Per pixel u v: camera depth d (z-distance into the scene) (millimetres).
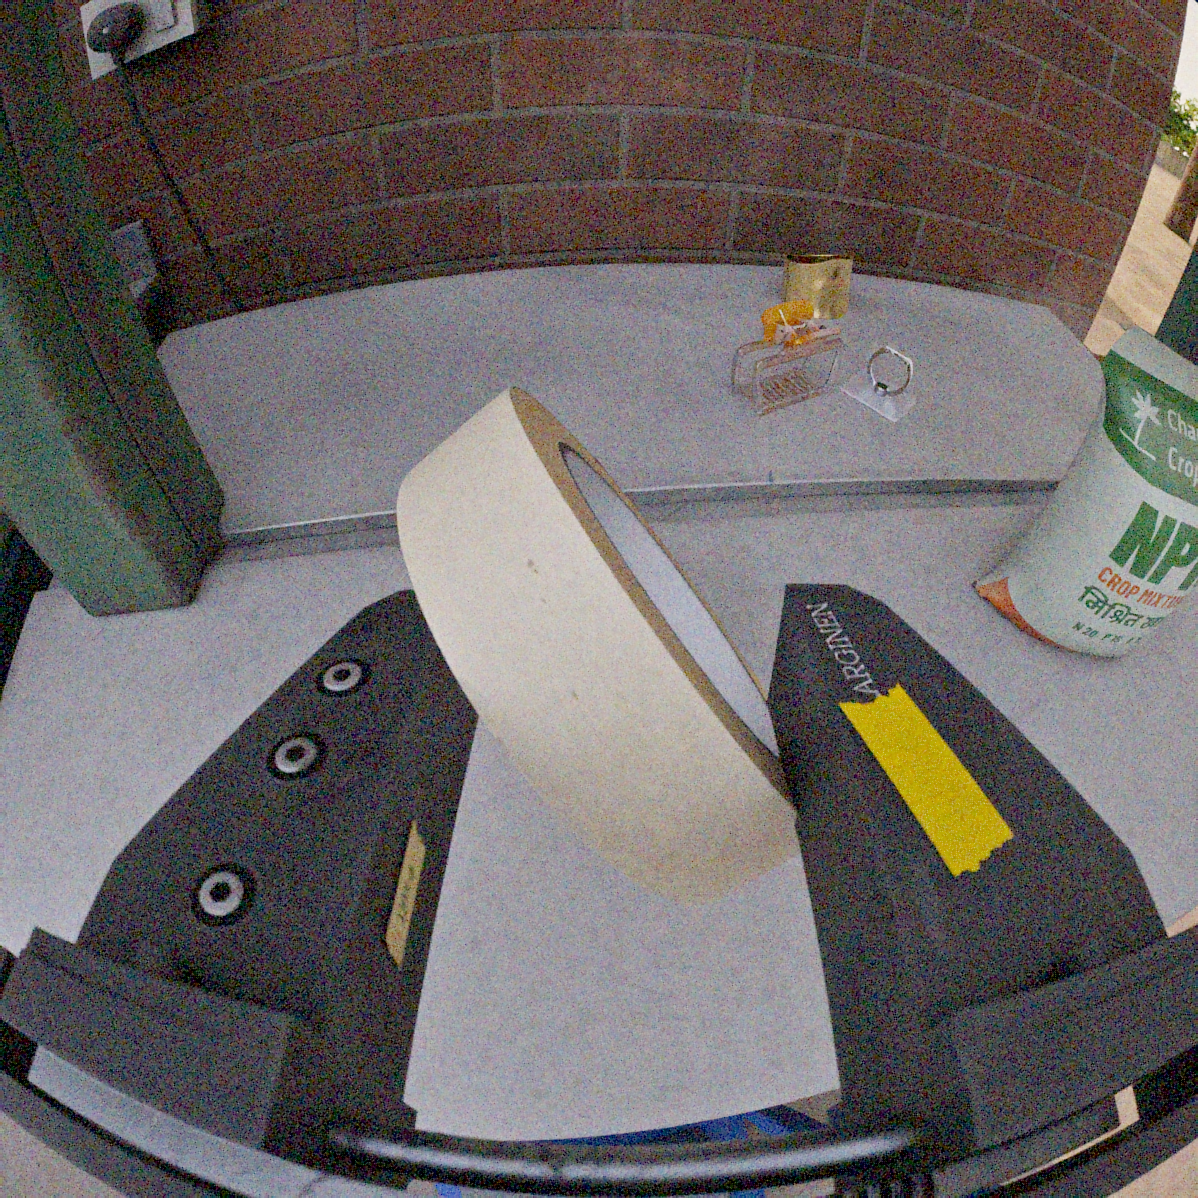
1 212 125
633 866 89
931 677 79
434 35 399
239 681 297
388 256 594
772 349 462
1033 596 299
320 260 581
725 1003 218
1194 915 824
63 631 311
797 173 552
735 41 426
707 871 93
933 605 328
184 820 62
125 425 247
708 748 81
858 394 430
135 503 259
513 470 90
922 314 519
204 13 301
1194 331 264
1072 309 682
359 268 599
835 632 89
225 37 340
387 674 84
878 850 58
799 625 91
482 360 447
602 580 81
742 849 91
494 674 84
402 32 390
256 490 374
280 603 325
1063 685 297
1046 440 421
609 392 424
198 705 288
